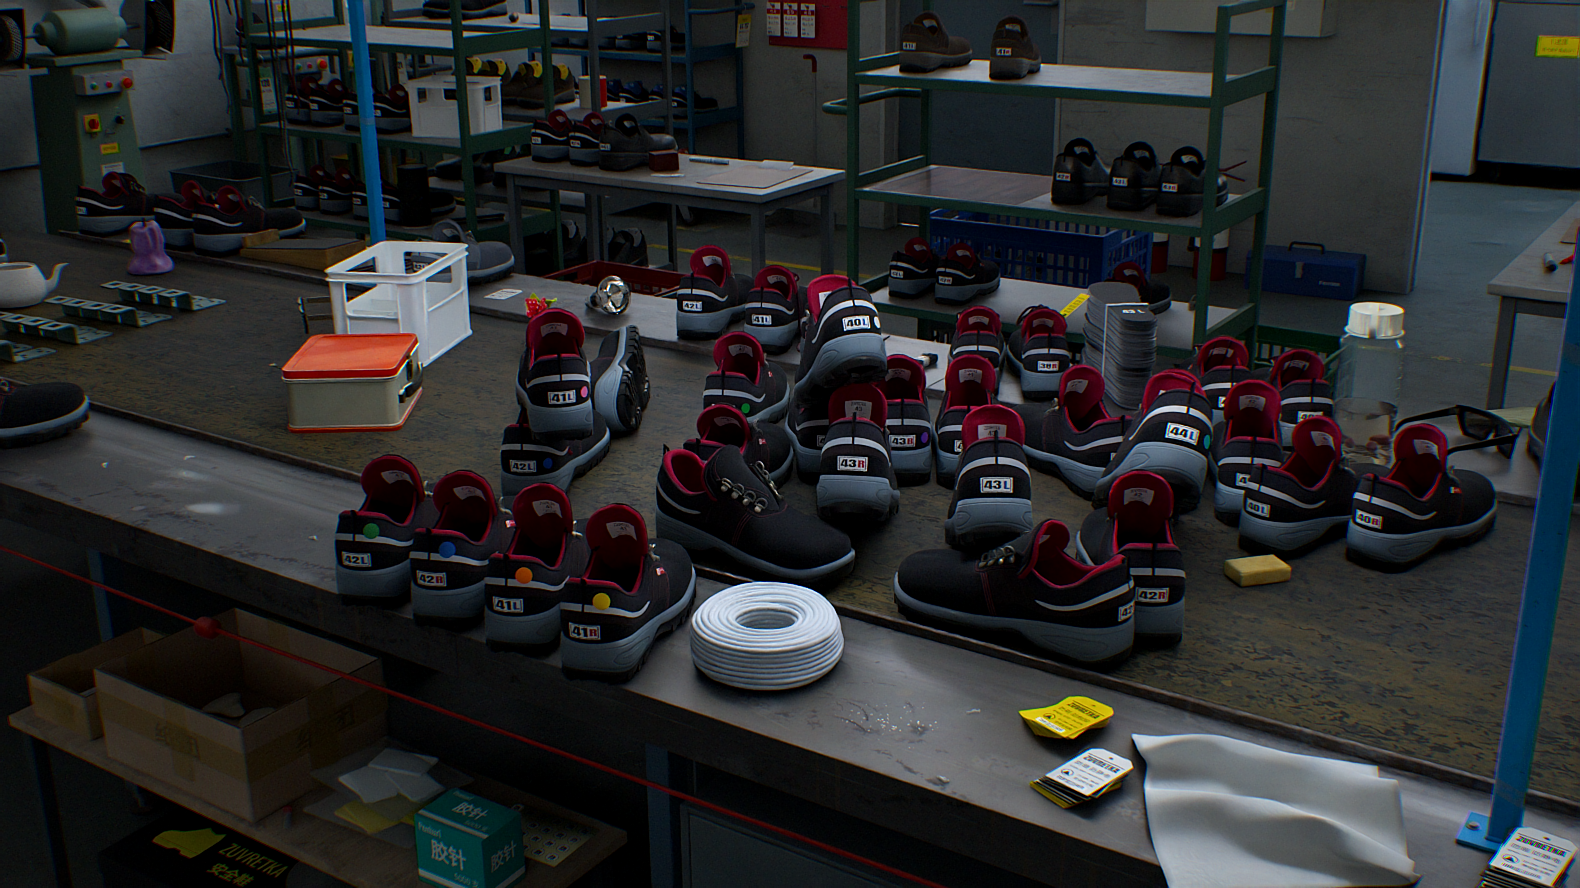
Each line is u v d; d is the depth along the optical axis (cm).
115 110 669.8
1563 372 133.3
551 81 531.2
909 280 436.6
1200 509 225.9
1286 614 193.9
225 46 767.7
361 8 336.8
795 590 188.2
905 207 766.7
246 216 387.9
